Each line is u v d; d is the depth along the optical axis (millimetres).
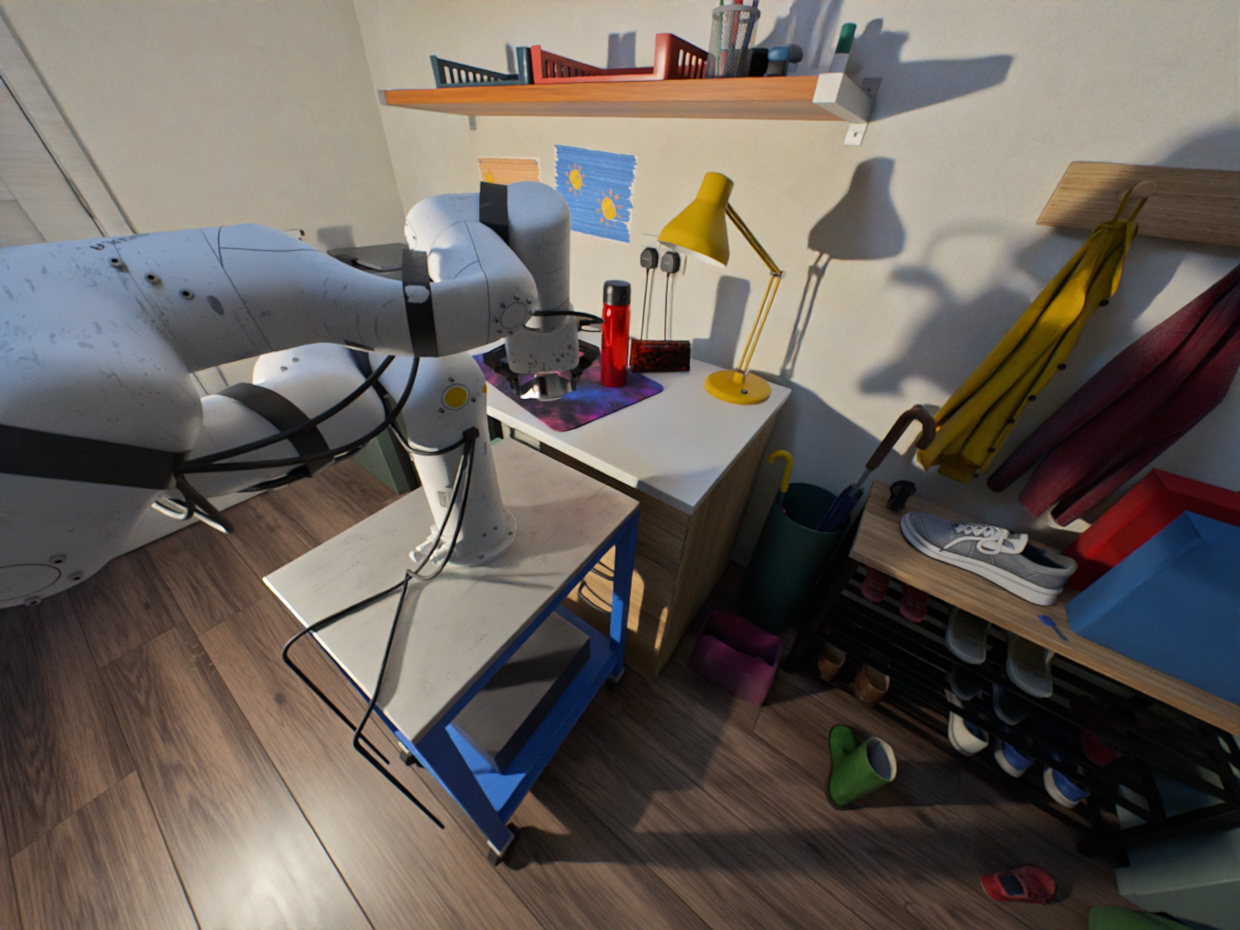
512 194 368
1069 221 663
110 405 201
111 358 199
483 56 1142
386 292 285
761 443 1040
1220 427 685
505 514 645
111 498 228
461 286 306
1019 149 668
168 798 888
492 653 475
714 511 879
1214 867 722
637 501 702
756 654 1150
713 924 788
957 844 904
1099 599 694
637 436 823
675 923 787
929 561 846
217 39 1121
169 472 227
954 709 925
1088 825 943
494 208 358
